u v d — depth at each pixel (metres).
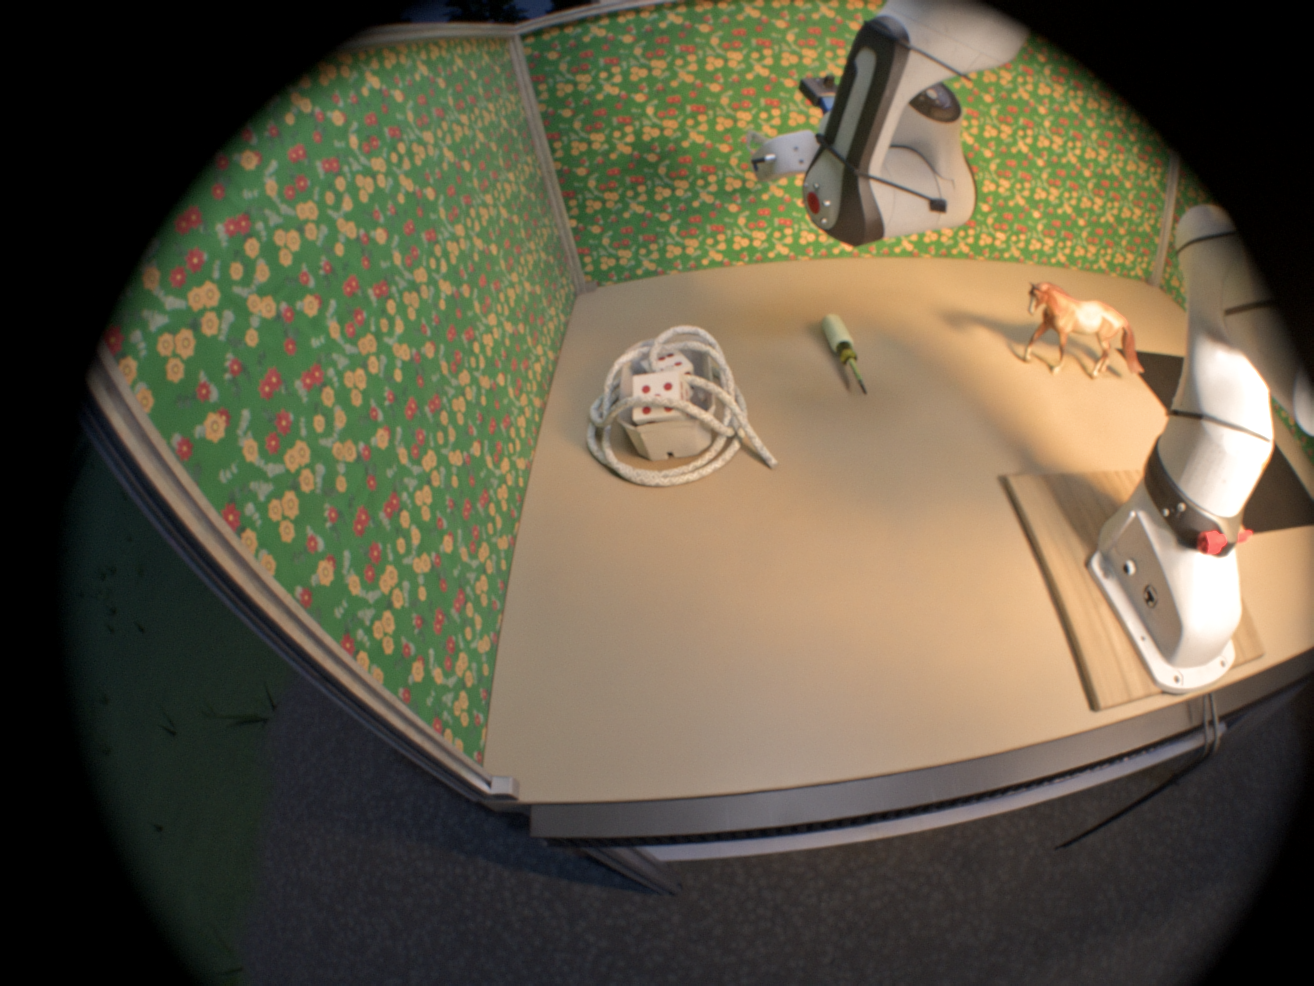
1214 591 0.366
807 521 0.601
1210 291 0.259
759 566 0.576
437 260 0.461
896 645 0.504
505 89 0.592
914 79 0.285
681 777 0.464
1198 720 0.395
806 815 0.433
